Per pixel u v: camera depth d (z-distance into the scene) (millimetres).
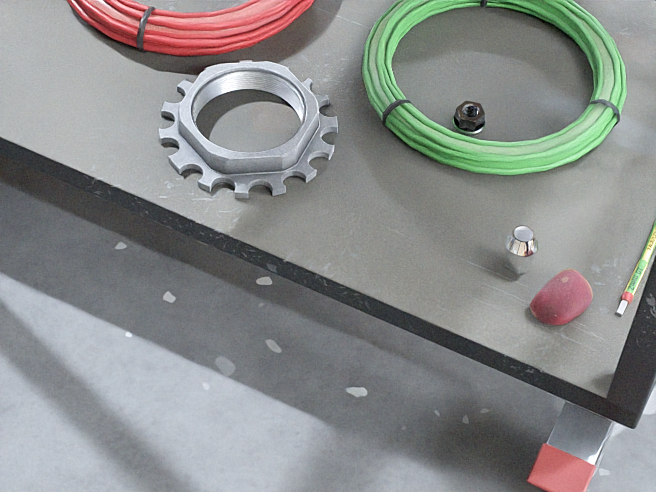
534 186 1115
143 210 1102
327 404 1145
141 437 1120
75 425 1124
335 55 1187
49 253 1218
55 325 1177
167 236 1234
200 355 1166
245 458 1114
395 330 1188
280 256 1066
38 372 1150
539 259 1075
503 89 1173
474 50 1197
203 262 1220
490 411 1147
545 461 1020
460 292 1054
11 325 1175
